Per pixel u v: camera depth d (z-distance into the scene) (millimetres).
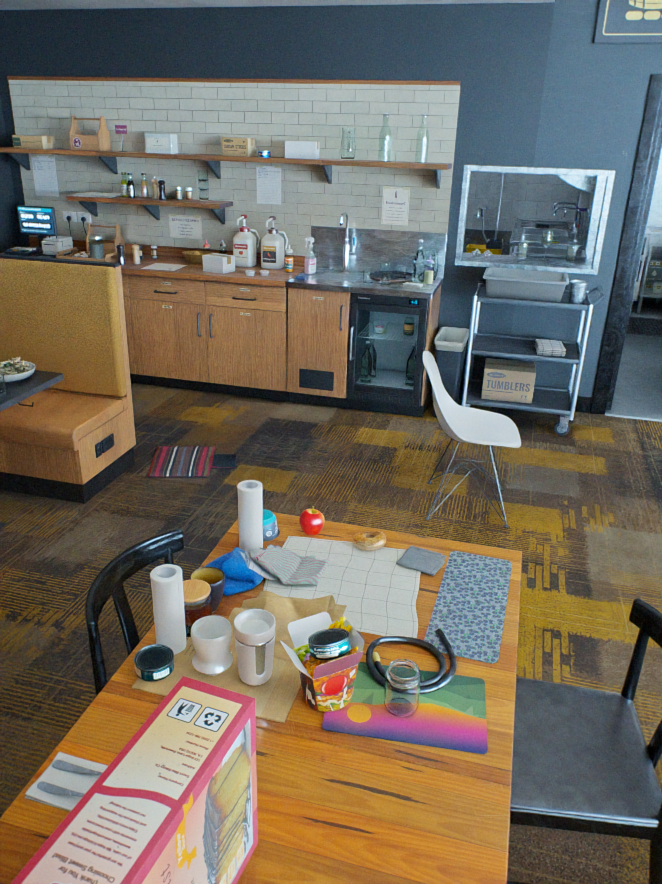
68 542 3461
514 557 2056
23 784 2190
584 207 6823
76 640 2806
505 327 5206
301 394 5284
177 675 1574
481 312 5210
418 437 4767
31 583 3146
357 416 5090
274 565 1908
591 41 4416
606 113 4539
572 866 1989
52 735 2368
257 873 1164
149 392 5437
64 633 2843
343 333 4938
